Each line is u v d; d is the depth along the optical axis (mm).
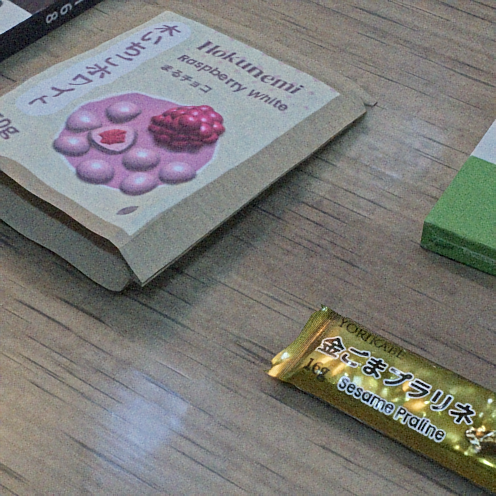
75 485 354
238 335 389
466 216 404
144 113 433
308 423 367
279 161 425
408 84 467
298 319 393
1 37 472
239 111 437
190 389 376
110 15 497
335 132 440
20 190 416
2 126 420
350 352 369
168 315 395
